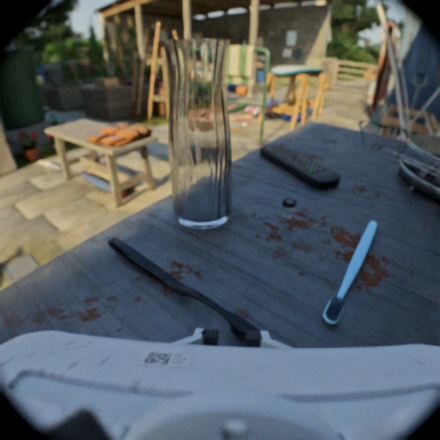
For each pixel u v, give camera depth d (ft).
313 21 26.621
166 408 0.165
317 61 28.703
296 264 0.866
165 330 0.652
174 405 0.164
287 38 29.285
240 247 0.935
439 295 0.742
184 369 0.280
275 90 25.715
